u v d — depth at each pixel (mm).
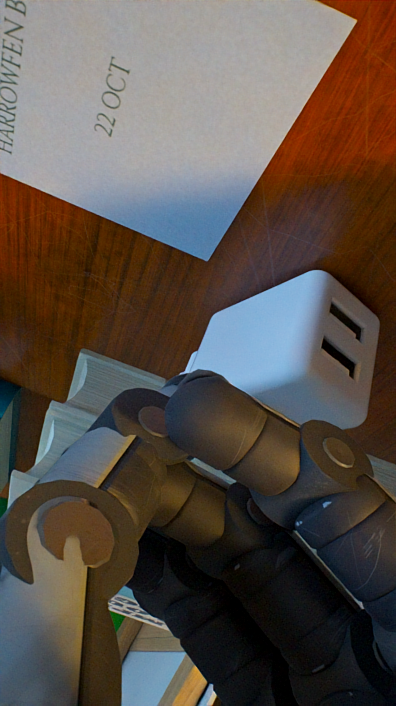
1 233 175
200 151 130
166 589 120
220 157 130
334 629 101
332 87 110
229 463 97
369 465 103
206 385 99
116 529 89
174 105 122
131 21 110
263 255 152
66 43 117
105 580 82
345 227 137
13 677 67
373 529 92
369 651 99
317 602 103
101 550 84
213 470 207
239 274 161
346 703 94
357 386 137
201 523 108
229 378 141
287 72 110
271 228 144
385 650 93
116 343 209
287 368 128
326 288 144
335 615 103
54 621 73
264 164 128
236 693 112
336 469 96
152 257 165
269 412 100
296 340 132
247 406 97
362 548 92
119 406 112
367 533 92
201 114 122
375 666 97
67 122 133
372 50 103
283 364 129
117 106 126
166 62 115
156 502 104
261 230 145
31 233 171
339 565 94
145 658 780
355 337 149
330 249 144
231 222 145
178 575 119
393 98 109
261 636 117
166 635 761
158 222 152
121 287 181
